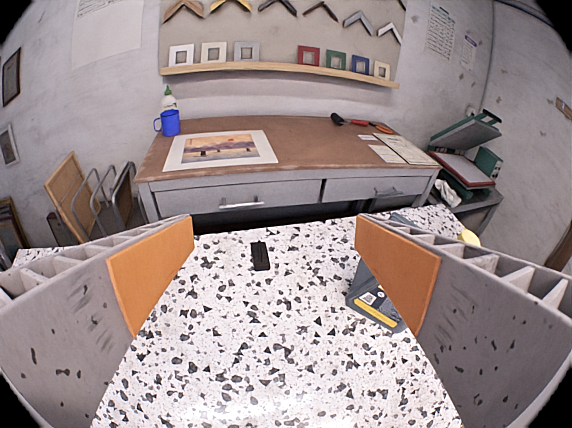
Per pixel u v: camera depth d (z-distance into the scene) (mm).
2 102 340
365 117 1245
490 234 1451
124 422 208
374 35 905
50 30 338
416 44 965
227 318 458
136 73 777
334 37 893
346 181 817
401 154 898
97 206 1025
